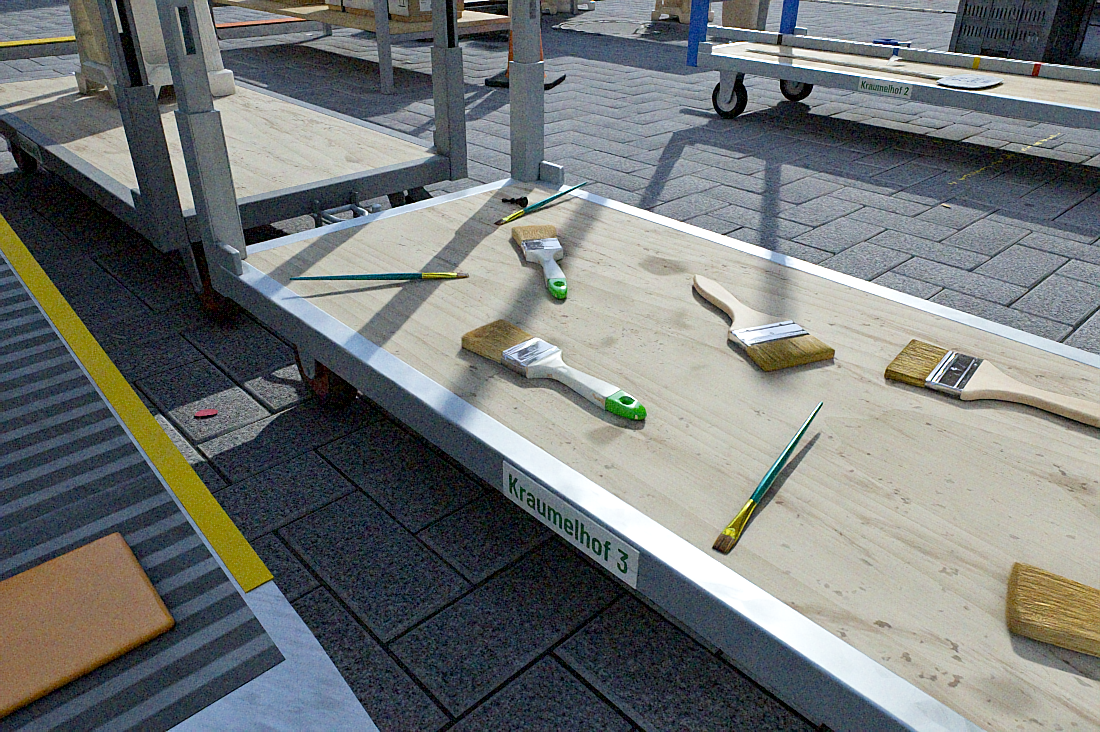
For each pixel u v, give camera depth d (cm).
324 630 77.2
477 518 91.4
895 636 50.9
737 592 54.0
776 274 101.2
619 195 194.2
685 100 290.7
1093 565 56.5
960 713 46.0
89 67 185.7
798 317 90.6
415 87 310.1
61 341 45.7
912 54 243.7
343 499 94.3
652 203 189.0
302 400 113.4
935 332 87.5
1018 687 47.6
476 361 81.4
